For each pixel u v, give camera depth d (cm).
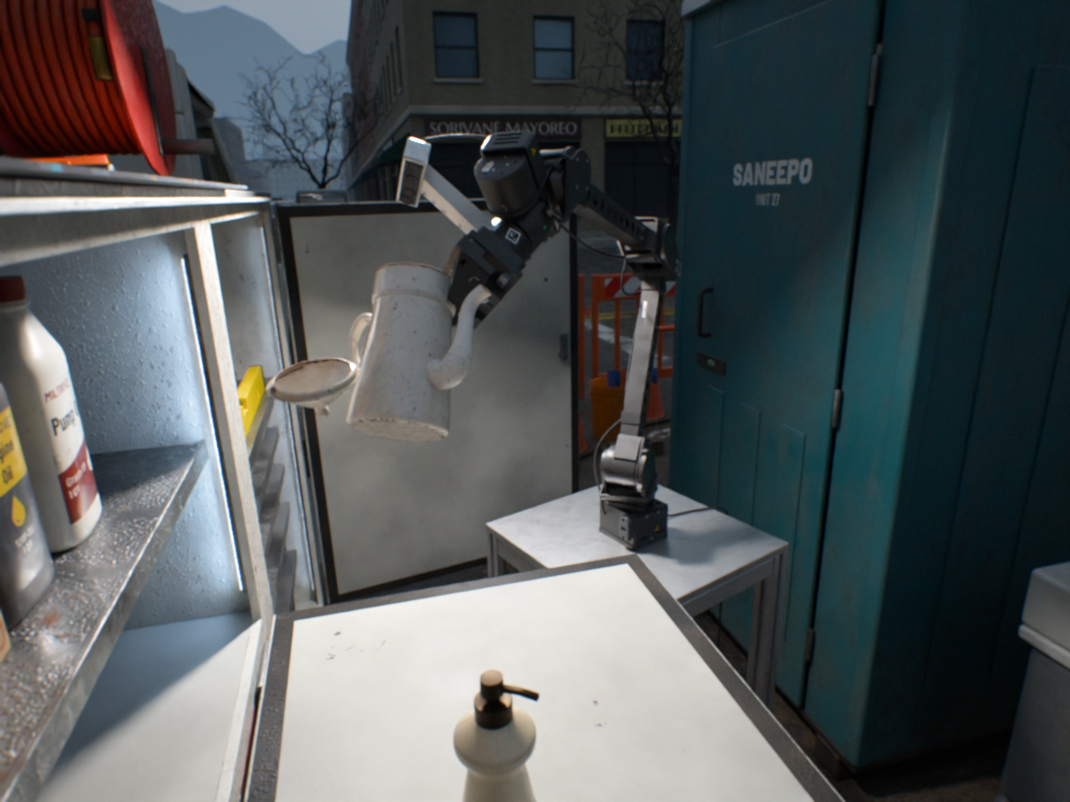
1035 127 136.7
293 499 177.0
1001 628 178.5
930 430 153.2
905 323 146.8
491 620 89.6
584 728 71.2
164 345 80.5
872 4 144.7
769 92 181.6
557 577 99.2
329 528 180.1
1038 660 135.5
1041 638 132.5
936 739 185.6
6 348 54.1
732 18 198.2
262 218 156.2
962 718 186.0
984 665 182.0
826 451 174.8
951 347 148.0
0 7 94.7
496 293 72.2
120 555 58.0
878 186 151.2
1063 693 131.2
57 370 58.3
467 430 189.9
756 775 64.9
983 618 176.4
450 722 72.5
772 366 193.2
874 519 162.4
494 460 196.2
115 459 79.7
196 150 116.9
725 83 201.3
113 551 58.7
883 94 147.2
